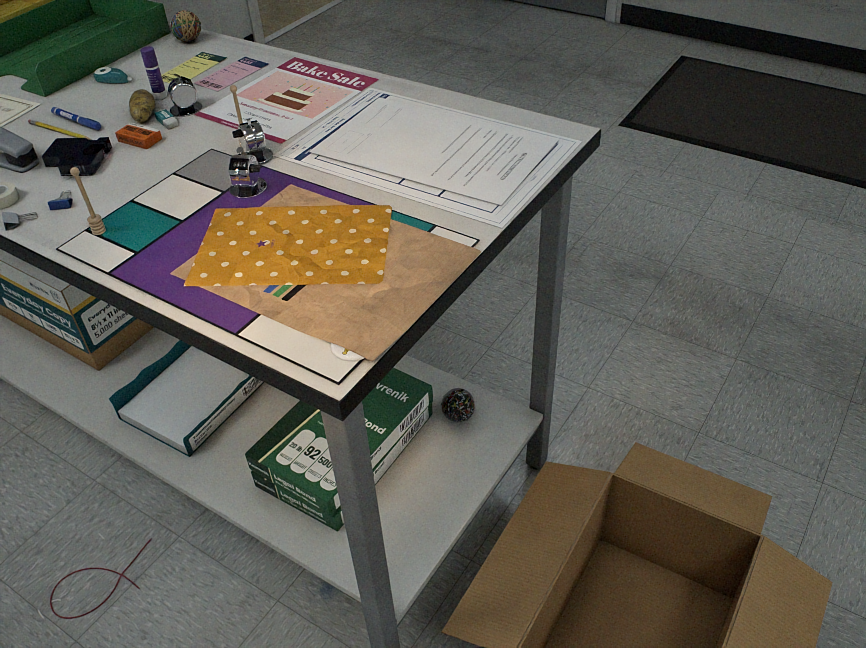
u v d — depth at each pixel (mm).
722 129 3071
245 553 1791
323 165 1285
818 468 1889
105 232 1171
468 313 2357
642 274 2454
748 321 2278
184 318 1024
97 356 1913
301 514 1601
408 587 1472
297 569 1755
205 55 1631
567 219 1443
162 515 1876
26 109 1491
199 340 1009
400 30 3936
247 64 1589
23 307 1952
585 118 3194
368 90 1475
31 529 1860
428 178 1238
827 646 1569
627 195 2776
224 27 3590
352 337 966
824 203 2692
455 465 1675
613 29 3837
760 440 1960
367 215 1166
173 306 1042
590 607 1654
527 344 2249
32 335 2040
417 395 1689
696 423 2010
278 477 1564
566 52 3663
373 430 1623
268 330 995
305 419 1653
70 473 1980
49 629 1671
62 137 1402
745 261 2479
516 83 3449
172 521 1862
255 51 1635
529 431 1734
